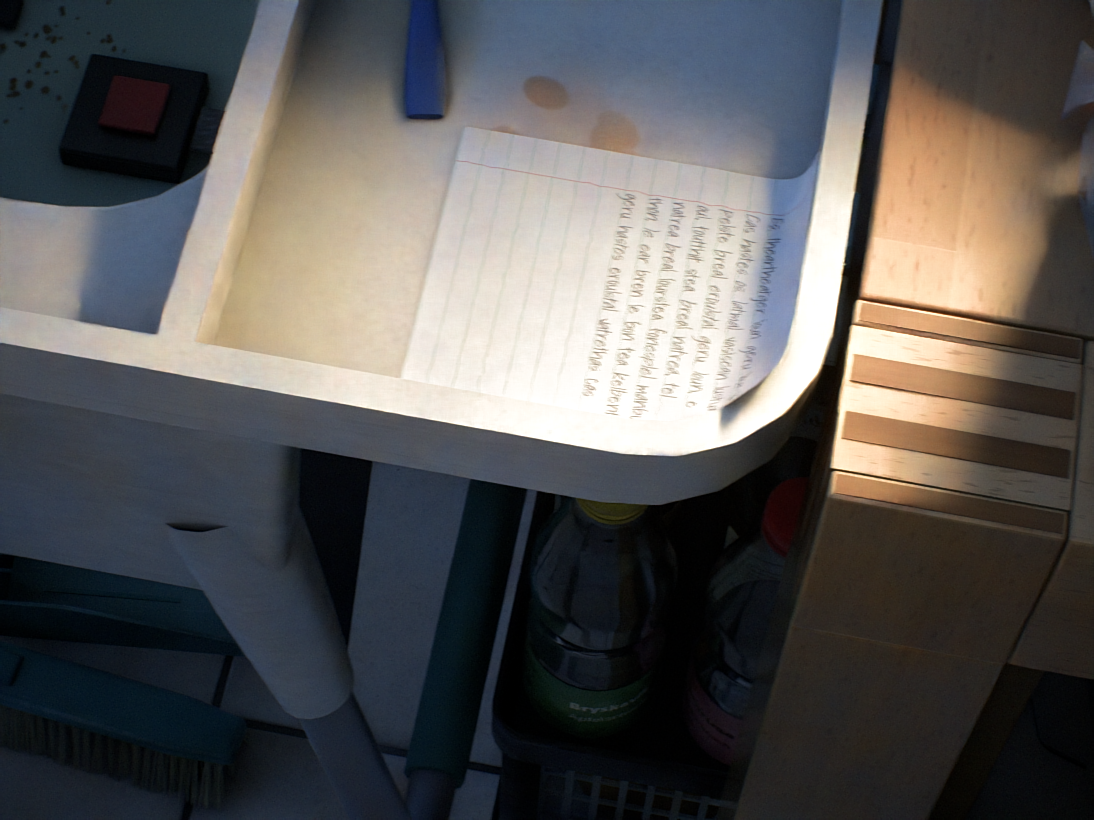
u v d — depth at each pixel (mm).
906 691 805
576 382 749
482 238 773
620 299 763
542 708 1144
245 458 828
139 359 722
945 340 728
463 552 1176
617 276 768
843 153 767
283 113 796
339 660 969
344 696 982
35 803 1432
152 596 1495
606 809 1321
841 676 804
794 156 794
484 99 802
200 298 733
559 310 761
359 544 1522
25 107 1011
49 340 724
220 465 836
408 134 794
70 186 992
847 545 724
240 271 765
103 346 723
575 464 722
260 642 935
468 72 807
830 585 748
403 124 796
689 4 824
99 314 756
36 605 1442
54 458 855
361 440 734
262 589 909
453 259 769
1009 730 1227
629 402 746
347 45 811
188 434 820
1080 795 1455
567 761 1152
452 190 782
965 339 728
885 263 741
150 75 1006
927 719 821
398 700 1471
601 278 767
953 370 723
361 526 1528
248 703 1467
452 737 1127
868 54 787
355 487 1540
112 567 928
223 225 746
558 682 1105
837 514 708
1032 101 773
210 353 723
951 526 702
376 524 1530
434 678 1143
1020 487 704
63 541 915
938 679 792
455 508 1537
